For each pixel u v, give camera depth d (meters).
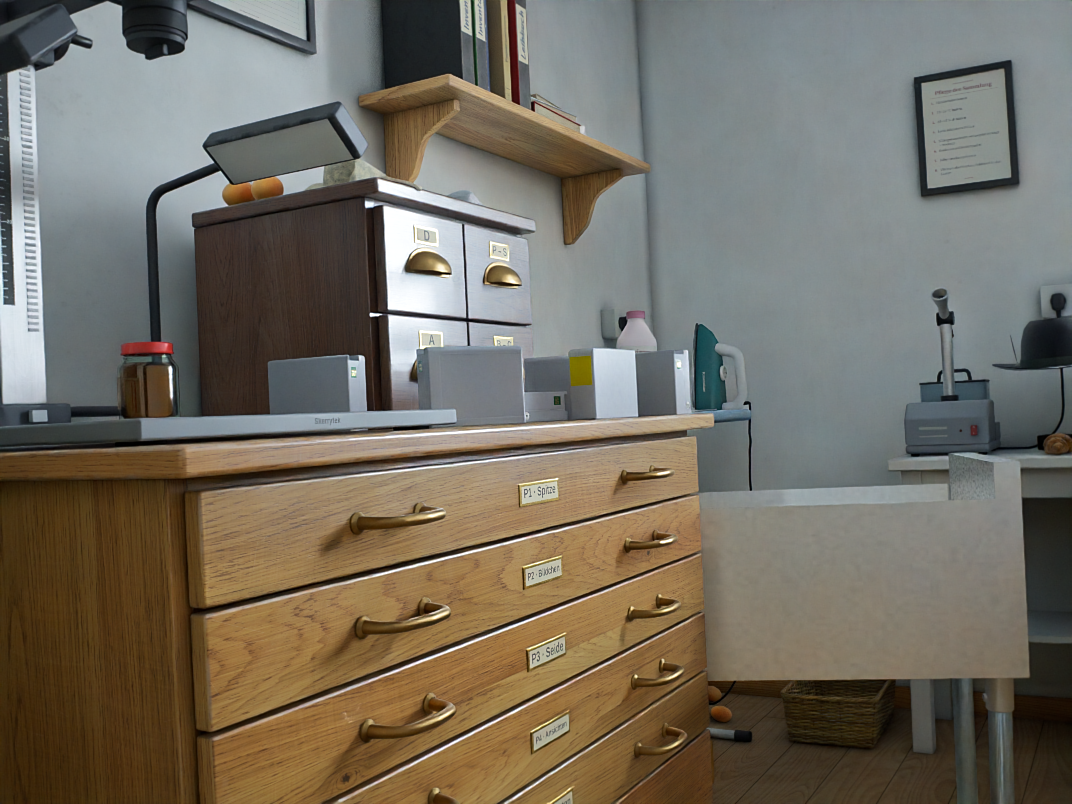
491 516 1.151
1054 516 2.766
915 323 2.935
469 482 1.117
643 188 3.317
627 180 3.214
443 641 1.062
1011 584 1.729
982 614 1.737
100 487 0.833
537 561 1.233
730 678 1.810
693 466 1.675
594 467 1.373
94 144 1.553
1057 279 2.754
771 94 3.128
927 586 1.753
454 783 1.067
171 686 0.796
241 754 0.820
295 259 1.520
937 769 2.448
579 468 1.336
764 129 3.140
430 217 1.555
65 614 0.857
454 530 1.089
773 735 2.773
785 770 2.501
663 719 1.527
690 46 3.252
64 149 1.508
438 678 1.052
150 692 0.808
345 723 0.927
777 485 3.137
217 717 0.800
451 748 1.065
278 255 1.536
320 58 2.006
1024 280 2.794
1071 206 2.735
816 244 3.069
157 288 1.454
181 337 1.682
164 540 0.797
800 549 1.790
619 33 3.217
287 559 0.875
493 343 1.691
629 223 3.211
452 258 1.600
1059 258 2.751
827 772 2.471
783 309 3.121
